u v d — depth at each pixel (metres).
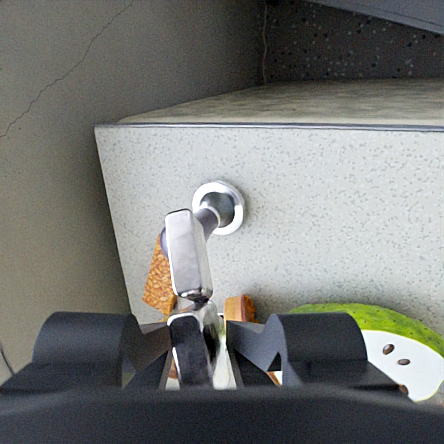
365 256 0.301
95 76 0.451
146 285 0.425
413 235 0.276
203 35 0.720
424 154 0.248
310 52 0.995
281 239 0.331
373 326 0.262
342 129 0.269
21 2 0.339
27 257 0.386
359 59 0.948
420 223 0.269
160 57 0.584
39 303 0.409
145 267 0.433
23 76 0.354
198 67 0.716
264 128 0.295
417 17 0.686
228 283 0.384
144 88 0.554
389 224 0.281
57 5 0.380
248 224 0.340
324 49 0.976
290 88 0.698
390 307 0.311
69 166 0.429
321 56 0.987
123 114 0.513
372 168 0.269
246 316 0.334
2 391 0.057
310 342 0.073
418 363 0.254
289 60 1.030
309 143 0.282
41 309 0.413
